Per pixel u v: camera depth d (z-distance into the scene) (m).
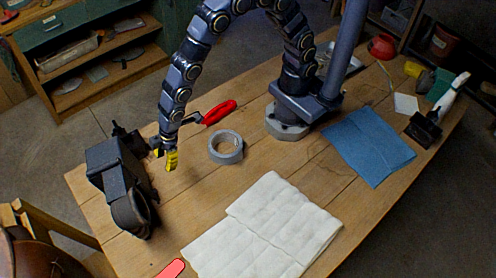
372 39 1.347
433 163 1.949
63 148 1.951
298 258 0.775
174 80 0.600
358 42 1.412
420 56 2.394
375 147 1.018
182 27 2.260
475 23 1.850
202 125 1.070
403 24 2.482
